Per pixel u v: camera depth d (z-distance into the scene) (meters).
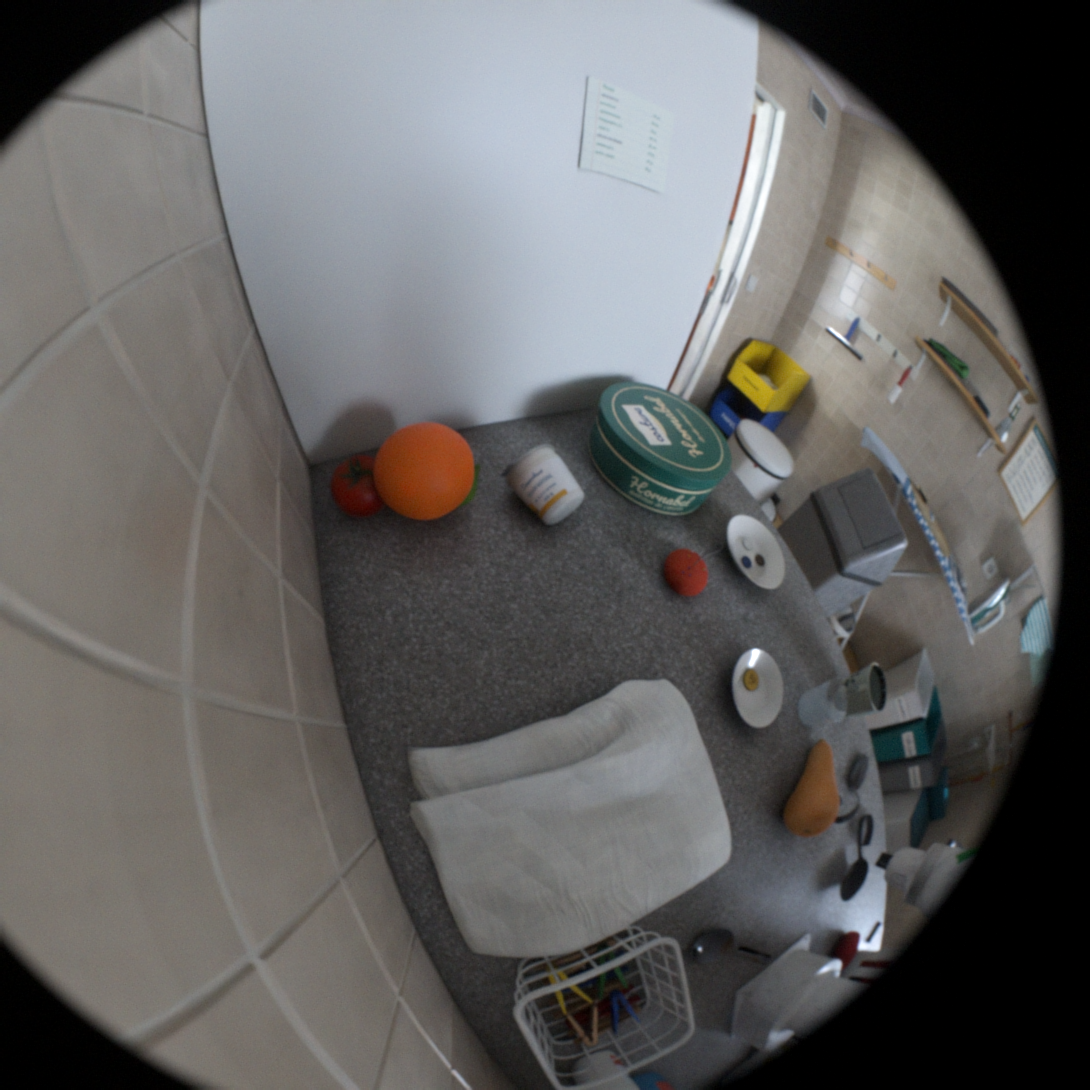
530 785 0.204
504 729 0.261
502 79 0.100
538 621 0.313
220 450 0.165
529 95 0.115
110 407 0.071
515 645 0.301
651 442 0.346
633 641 0.300
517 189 0.206
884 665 0.795
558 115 0.134
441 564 0.345
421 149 0.158
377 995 0.064
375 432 0.417
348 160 0.151
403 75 0.088
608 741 0.219
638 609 0.317
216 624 0.125
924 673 0.488
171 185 0.072
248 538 0.187
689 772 0.199
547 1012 0.093
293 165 0.139
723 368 1.349
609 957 0.118
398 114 0.123
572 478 0.339
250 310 0.239
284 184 0.151
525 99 0.119
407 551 0.353
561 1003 0.091
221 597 0.136
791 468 0.907
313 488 0.399
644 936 0.124
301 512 0.333
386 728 0.260
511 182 0.199
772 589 0.323
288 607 0.225
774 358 1.221
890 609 0.789
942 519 0.435
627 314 0.357
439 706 0.272
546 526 0.370
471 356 0.366
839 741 0.201
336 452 0.421
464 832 0.202
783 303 0.980
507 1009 0.101
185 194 0.089
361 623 0.311
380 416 0.399
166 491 0.106
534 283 0.302
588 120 0.135
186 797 0.064
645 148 0.156
